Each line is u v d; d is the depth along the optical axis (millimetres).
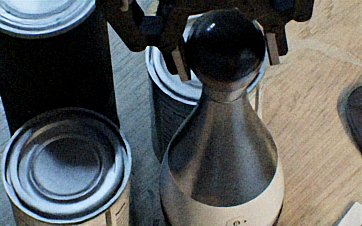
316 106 1003
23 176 835
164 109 893
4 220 943
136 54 1040
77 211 811
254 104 897
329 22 1057
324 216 939
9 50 825
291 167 967
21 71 842
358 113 986
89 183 829
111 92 925
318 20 1059
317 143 981
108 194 819
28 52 819
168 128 911
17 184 825
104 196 818
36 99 868
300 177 961
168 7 663
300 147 979
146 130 992
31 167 838
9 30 802
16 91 869
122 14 647
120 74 1027
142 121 997
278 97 1009
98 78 882
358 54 1035
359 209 937
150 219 941
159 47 678
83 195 823
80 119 857
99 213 811
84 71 857
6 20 808
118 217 841
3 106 927
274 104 1005
